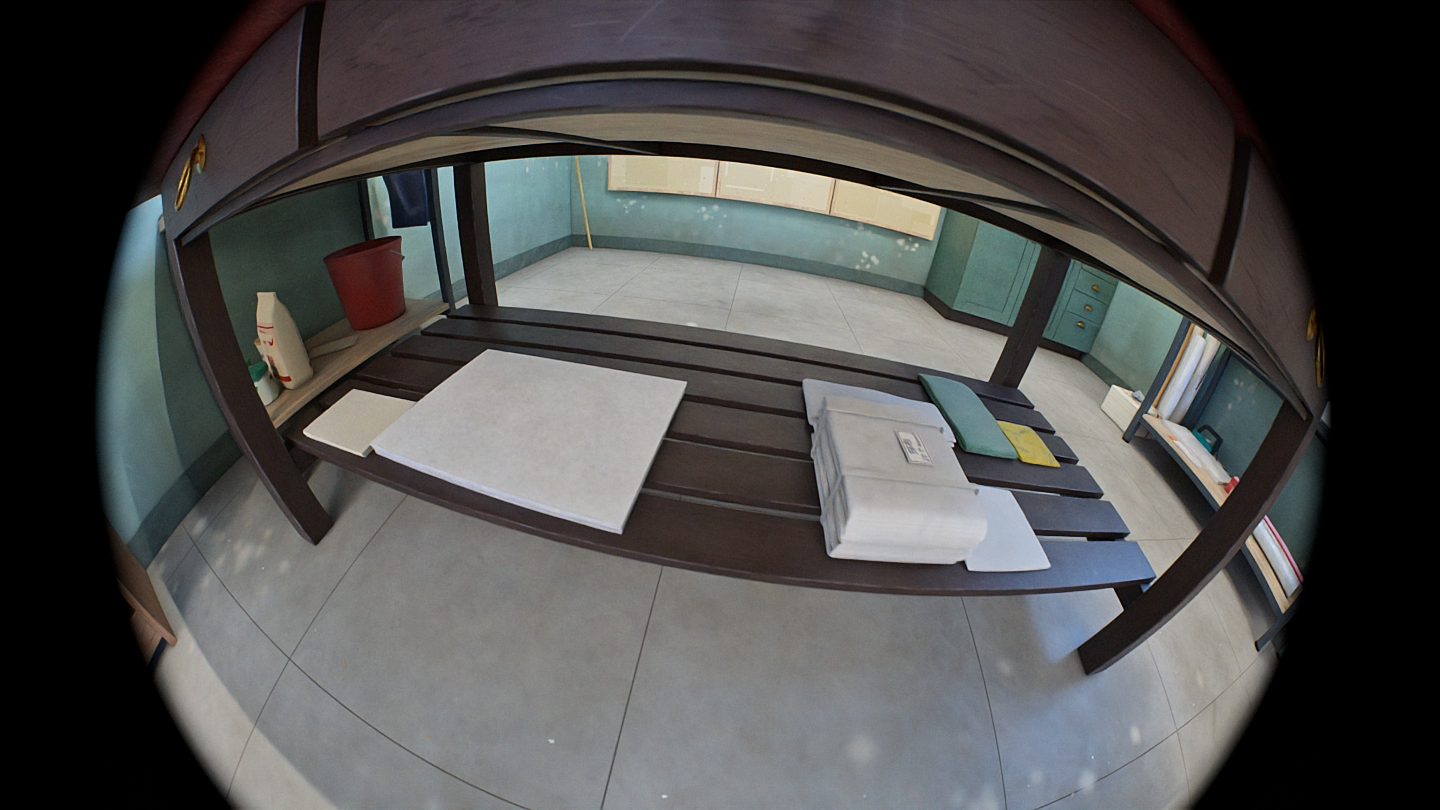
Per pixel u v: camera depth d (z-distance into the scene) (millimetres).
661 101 122
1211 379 961
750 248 2601
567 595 569
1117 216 107
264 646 303
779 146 386
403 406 560
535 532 430
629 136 420
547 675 454
